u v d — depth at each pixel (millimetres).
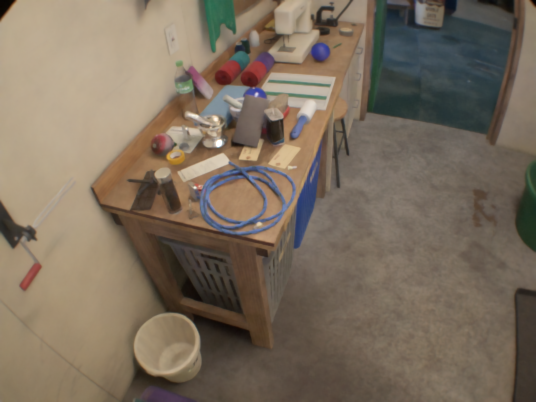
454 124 2687
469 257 1817
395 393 1377
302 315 1677
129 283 1375
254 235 985
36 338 917
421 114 2799
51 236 949
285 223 1020
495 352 1431
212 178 1125
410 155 2436
